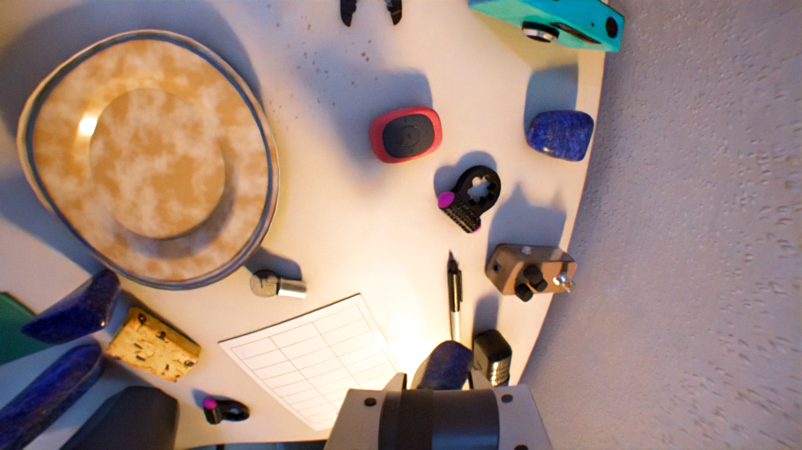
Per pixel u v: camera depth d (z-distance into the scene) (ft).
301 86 0.717
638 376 0.832
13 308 0.618
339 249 0.872
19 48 0.483
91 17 0.503
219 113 0.634
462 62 0.812
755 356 0.554
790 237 0.503
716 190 0.653
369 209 0.861
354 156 0.805
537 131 0.870
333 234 0.853
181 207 0.694
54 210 0.537
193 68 0.586
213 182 0.703
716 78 0.628
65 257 0.625
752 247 0.552
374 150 0.764
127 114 0.590
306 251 0.845
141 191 0.649
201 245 0.710
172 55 0.562
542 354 1.405
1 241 0.573
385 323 1.005
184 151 0.662
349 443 0.356
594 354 1.081
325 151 0.780
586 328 1.151
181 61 0.573
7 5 0.464
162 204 0.676
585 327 1.157
